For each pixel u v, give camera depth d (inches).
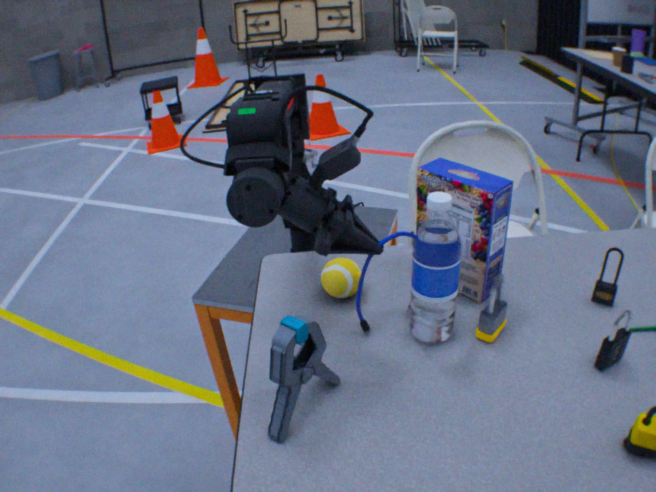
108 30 258.71
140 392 63.65
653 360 25.10
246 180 21.11
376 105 174.01
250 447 22.68
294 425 23.79
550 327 28.60
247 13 249.61
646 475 18.87
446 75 214.18
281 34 254.14
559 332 28.14
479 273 30.09
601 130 119.33
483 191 27.39
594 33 198.13
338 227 23.99
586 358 26.04
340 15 252.20
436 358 27.24
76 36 257.99
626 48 175.57
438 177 29.47
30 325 76.46
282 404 22.52
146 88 160.92
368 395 25.26
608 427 21.70
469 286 31.16
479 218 28.39
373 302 31.92
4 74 263.96
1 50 255.20
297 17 251.80
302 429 23.56
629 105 147.06
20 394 62.38
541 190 57.88
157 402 62.11
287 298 32.77
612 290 29.09
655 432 18.76
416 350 27.91
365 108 22.46
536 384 24.86
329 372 24.66
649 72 98.32
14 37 252.11
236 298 38.89
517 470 20.46
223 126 159.29
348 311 31.29
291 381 21.94
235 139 22.61
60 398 62.18
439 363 26.89
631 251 34.98
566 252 35.47
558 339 27.64
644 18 132.79
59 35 256.06
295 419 24.12
